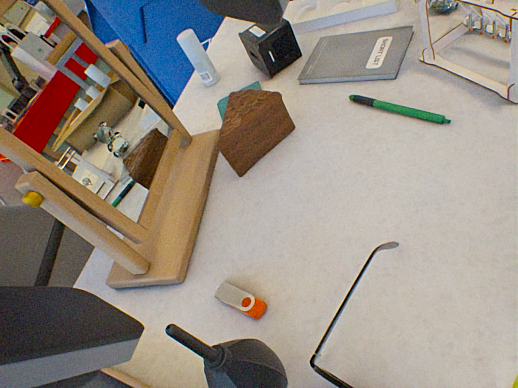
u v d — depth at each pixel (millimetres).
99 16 1476
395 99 503
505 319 308
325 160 489
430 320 330
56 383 70
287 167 508
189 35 644
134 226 443
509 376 285
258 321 394
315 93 577
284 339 372
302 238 433
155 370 408
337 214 433
